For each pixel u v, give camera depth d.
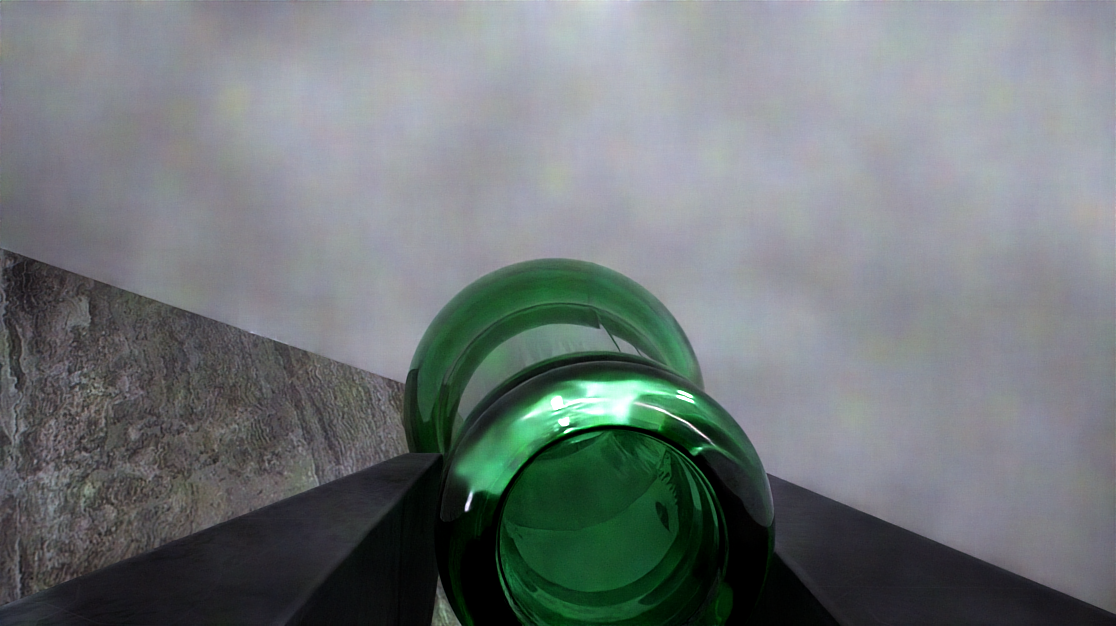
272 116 0.342
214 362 0.455
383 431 0.438
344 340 0.446
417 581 0.098
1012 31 0.229
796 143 0.275
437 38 0.290
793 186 0.287
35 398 0.432
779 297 0.326
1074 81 0.233
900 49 0.242
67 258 0.476
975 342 0.311
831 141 0.270
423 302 0.400
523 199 0.331
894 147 0.265
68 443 0.418
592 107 0.290
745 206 0.300
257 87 0.333
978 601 0.057
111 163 0.399
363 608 0.072
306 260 0.405
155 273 0.457
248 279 0.433
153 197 0.408
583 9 0.264
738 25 0.252
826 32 0.245
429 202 0.350
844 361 0.340
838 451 0.382
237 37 0.318
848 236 0.295
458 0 0.276
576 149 0.305
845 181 0.279
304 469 0.421
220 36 0.320
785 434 0.385
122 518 0.396
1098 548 0.373
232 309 0.459
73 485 0.404
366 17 0.293
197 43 0.326
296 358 0.462
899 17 0.235
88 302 0.473
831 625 0.054
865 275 0.305
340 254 0.394
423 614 0.102
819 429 0.375
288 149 0.353
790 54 0.254
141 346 0.458
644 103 0.282
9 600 0.368
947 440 0.354
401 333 0.424
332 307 0.427
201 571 0.062
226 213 0.399
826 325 0.329
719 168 0.292
